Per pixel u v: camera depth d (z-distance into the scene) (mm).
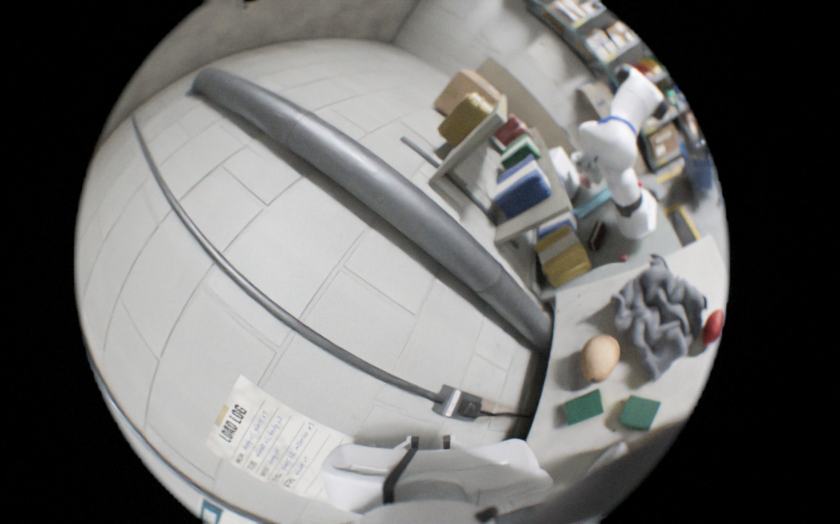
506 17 577
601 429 154
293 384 260
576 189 746
